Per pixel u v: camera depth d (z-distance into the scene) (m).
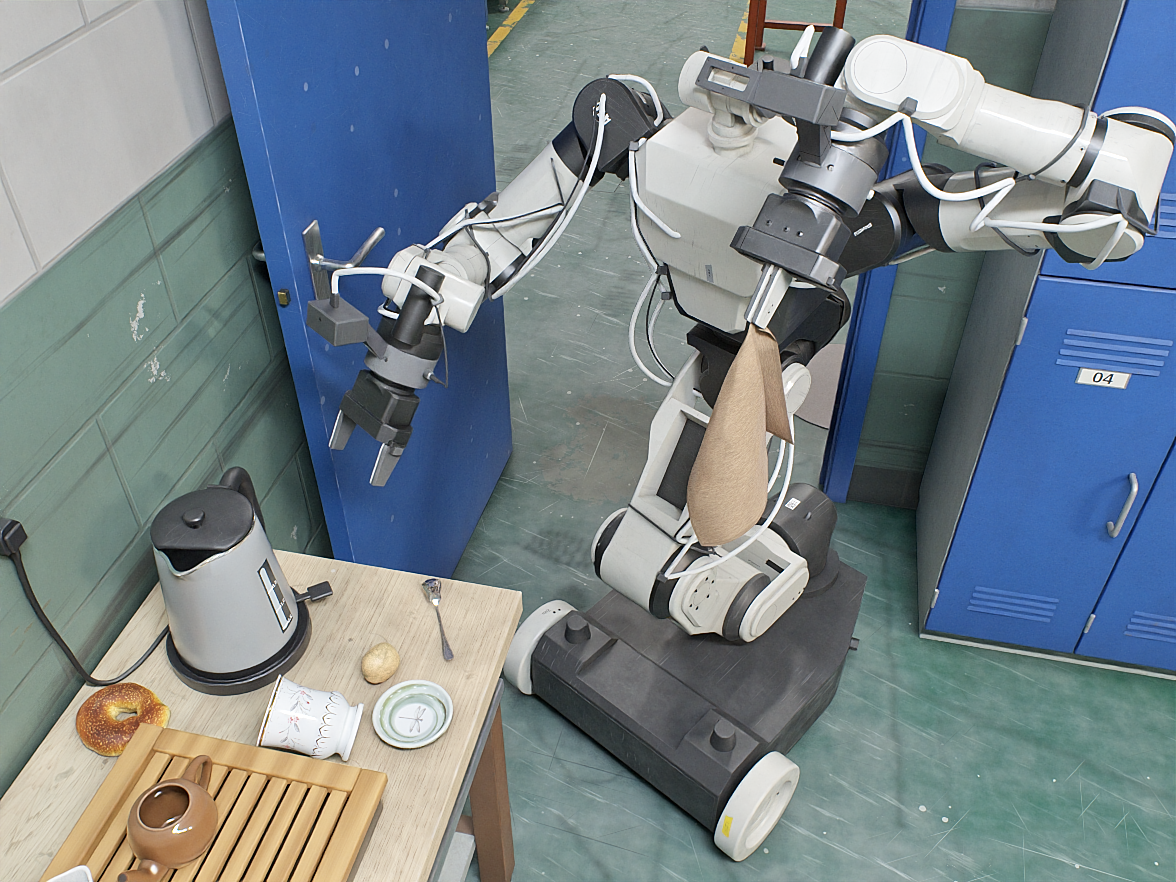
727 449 1.130
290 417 1.791
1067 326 1.678
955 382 2.238
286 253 1.434
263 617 1.265
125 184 1.265
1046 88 1.766
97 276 1.238
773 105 0.925
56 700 1.276
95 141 1.201
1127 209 0.966
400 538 2.038
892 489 2.551
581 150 1.468
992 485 1.914
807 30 0.912
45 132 1.121
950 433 2.209
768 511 2.069
